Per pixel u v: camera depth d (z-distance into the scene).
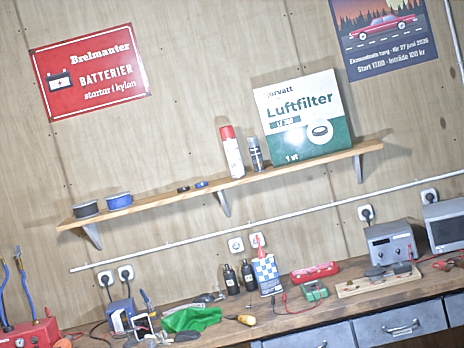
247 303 3.730
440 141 3.943
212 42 3.921
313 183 3.991
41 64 3.959
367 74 3.913
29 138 4.012
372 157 3.964
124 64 3.945
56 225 4.063
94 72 3.955
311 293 3.502
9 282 4.110
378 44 3.893
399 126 3.940
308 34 3.900
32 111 3.995
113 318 3.761
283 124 3.828
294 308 3.480
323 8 3.882
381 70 3.908
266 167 3.950
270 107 3.820
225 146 3.839
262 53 3.919
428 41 3.883
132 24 3.923
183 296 4.087
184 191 3.866
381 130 3.946
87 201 3.954
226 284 3.918
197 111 3.966
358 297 3.400
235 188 4.008
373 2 3.869
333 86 3.797
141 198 4.031
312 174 3.985
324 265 3.936
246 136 3.973
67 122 3.995
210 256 4.056
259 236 3.985
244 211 4.021
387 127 3.943
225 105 3.957
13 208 4.060
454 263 3.487
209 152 3.989
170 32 3.922
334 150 3.835
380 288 3.440
